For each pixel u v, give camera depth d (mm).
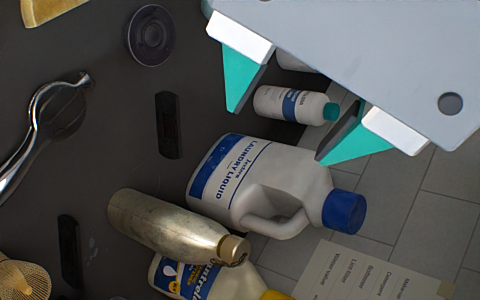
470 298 620
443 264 664
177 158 717
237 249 597
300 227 698
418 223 718
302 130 914
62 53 594
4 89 546
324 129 906
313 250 774
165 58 669
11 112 558
